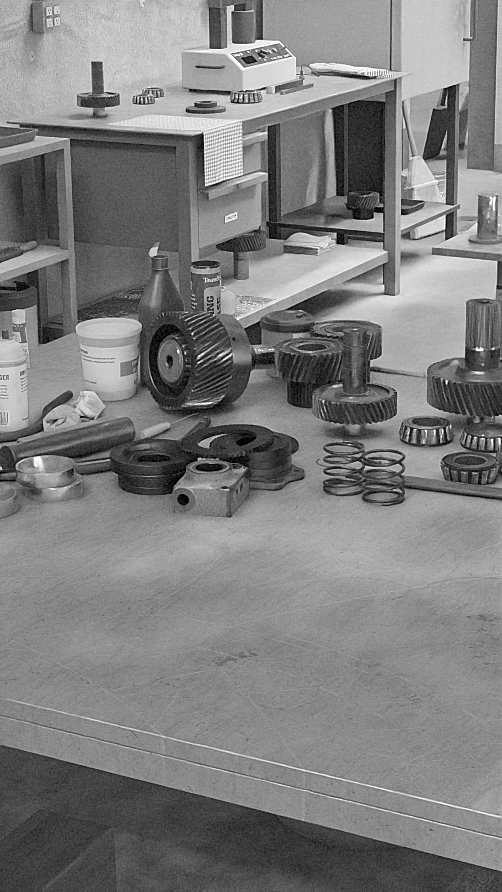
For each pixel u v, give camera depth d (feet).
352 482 10.111
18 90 21.639
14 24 21.362
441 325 24.021
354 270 24.565
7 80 21.410
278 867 10.362
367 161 28.784
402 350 22.919
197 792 7.330
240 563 9.031
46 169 21.524
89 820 10.881
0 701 7.690
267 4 25.812
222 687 7.740
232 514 9.654
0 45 21.212
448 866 10.346
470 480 9.998
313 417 11.222
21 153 19.760
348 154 28.904
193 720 7.460
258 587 8.745
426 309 24.816
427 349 22.945
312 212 27.316
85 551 9.209
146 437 10.845
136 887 10.188
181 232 20.695
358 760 7.122
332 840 10.535
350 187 29.039
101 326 11.780
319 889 10.142
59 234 20.748
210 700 7.627
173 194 20.814
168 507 9.784
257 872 10.316
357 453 9.853
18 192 21.869
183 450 10.068
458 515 9.609
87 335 11.460
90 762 7.548
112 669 7.920
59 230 20.733
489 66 33.985
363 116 28.614
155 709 7.557
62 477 9.873
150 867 10.381
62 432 10.517
